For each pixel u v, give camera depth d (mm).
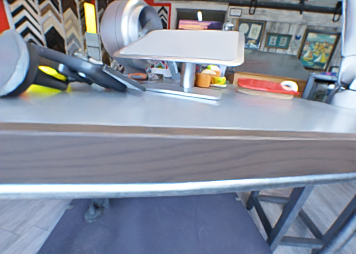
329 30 2408
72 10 1621
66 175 89
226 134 99
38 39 1325
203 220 630
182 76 345
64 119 98
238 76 2136
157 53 236
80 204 639
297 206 575
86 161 88
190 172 103
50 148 81
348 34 479
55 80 179
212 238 558
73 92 194
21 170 83
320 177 193
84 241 501
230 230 595
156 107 154
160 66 3202
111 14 533
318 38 2466
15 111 103
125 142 86
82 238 509
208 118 133
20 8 1157
